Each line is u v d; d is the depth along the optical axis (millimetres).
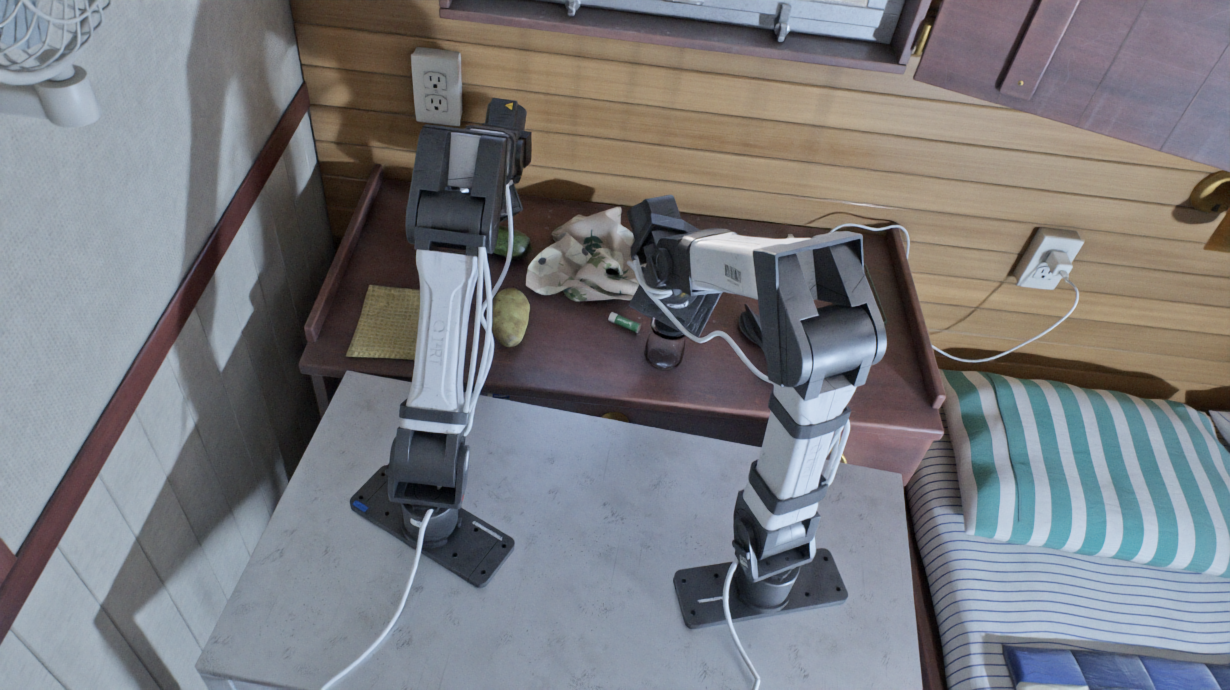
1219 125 1105
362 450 1084
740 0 1211
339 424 1108
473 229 895
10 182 717
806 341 728
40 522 800
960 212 1486
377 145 1446
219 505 1219
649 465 1114
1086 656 1323
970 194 1458
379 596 953
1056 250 1493
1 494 748
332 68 1349
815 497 878
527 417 1148
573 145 1427
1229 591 1455
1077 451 1506
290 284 1408
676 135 1403
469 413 961
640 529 1047
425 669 902
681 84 1337
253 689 904
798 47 1229
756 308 1359
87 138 816
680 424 1255
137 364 941
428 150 903
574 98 1365
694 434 1270
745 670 938
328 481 1048
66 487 833
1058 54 1126
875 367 1295
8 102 564
